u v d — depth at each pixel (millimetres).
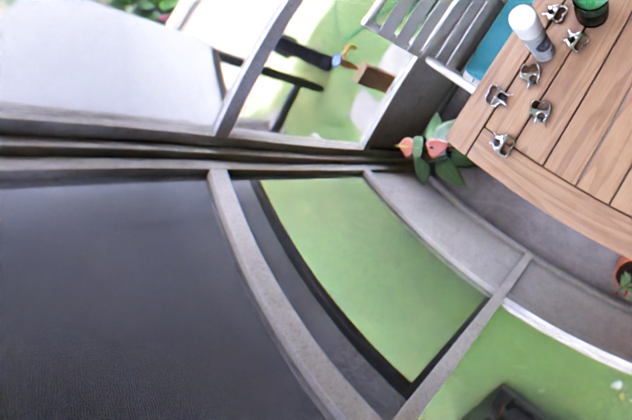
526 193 507
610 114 556
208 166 308
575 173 517
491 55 926
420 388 248
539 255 1036
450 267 679
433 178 1191
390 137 1036
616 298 928
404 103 1053
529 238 1070
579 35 617
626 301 918
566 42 624
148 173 195
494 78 606
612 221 473
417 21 714
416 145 955
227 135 373
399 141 1104
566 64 605
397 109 1023
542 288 821
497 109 579
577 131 549
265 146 480
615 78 584
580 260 1016
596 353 558
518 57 620
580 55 610
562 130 553
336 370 198
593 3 595
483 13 954
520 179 519
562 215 485
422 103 1171
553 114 566
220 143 357
